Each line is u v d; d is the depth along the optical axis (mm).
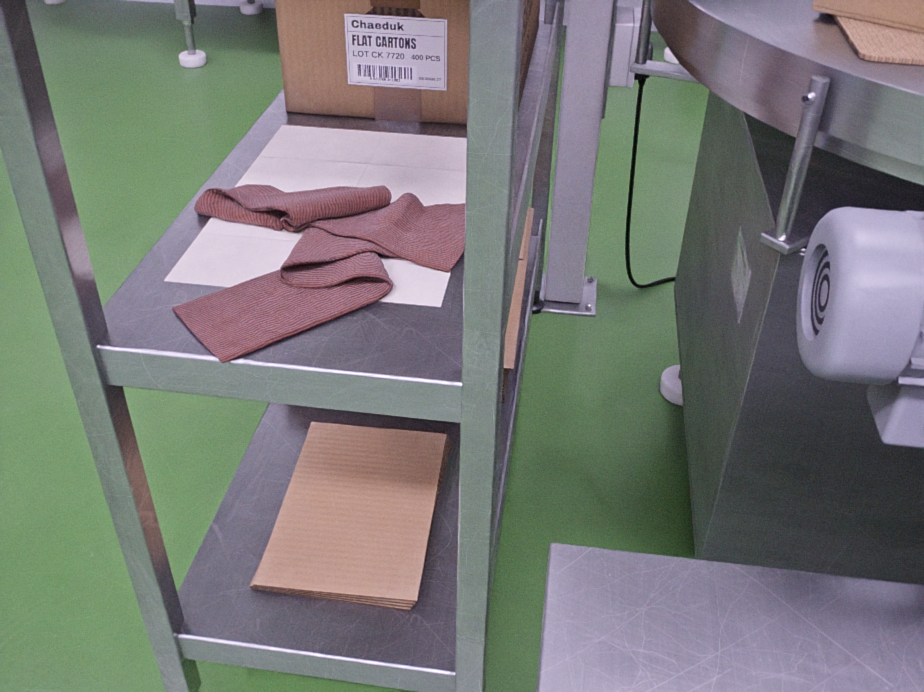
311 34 893
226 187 807
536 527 1102
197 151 1944
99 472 681
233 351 608
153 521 733
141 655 947
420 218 753
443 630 815
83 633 967
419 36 878
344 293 666
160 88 2236
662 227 1709
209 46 2492
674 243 1662
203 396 1289
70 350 613
